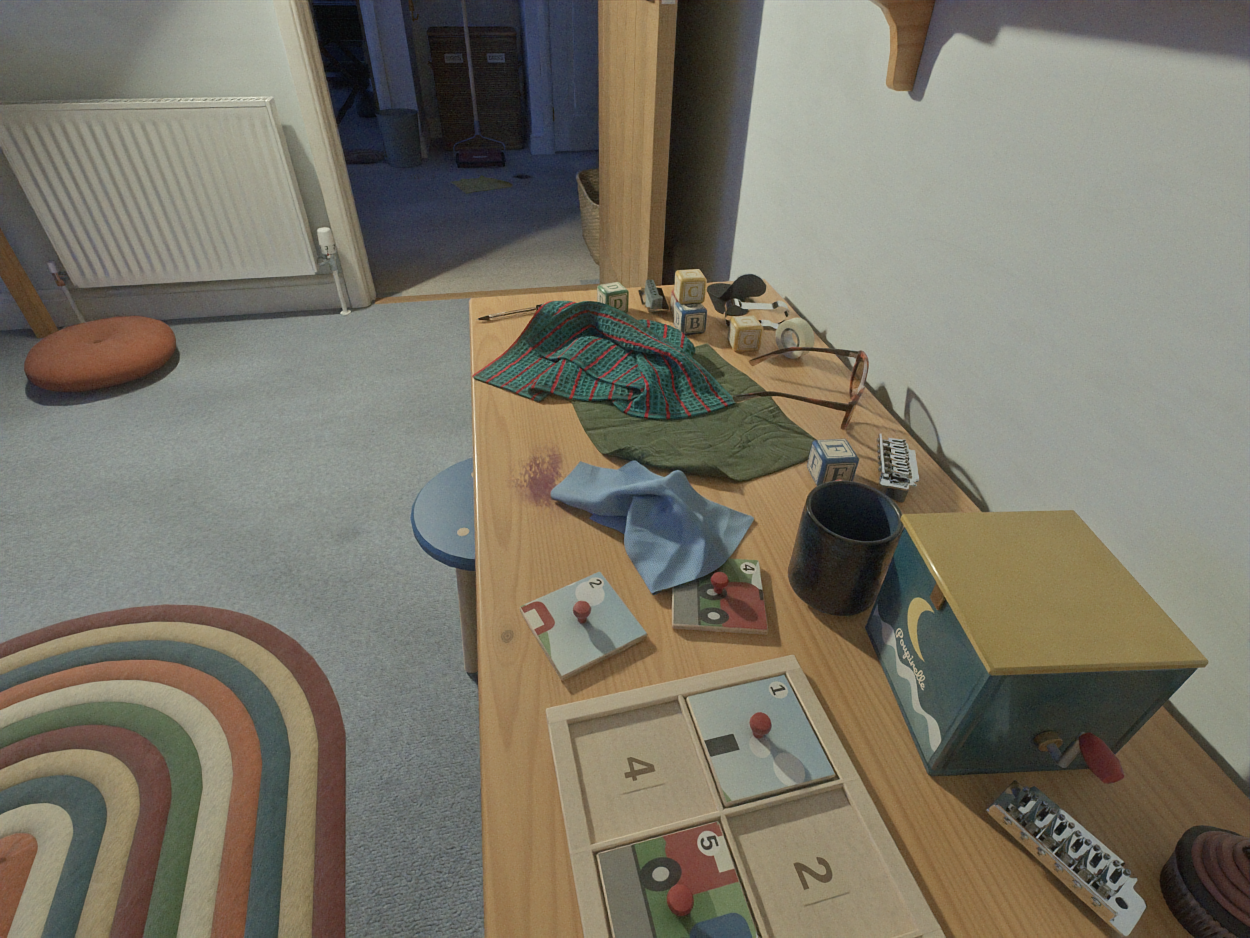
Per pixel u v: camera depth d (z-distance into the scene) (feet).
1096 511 1.918
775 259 3.917
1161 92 1.609
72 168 5.827
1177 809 1.454
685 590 1.904
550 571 1.987
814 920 1.262
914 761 1.532
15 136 5.609
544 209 10.251
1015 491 2.222
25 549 4.326
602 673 1.707
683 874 1.301
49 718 3.364
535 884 1.318
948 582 1.400
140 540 4.408
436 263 8.406
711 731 1.542
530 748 1.543
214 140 5.906
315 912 2.710
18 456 5.110
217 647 3.727
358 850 2.910
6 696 3.456
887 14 2.364
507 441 2.512
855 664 1.741
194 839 2.932
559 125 12.840
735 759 1.489
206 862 2.846
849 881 1.316
